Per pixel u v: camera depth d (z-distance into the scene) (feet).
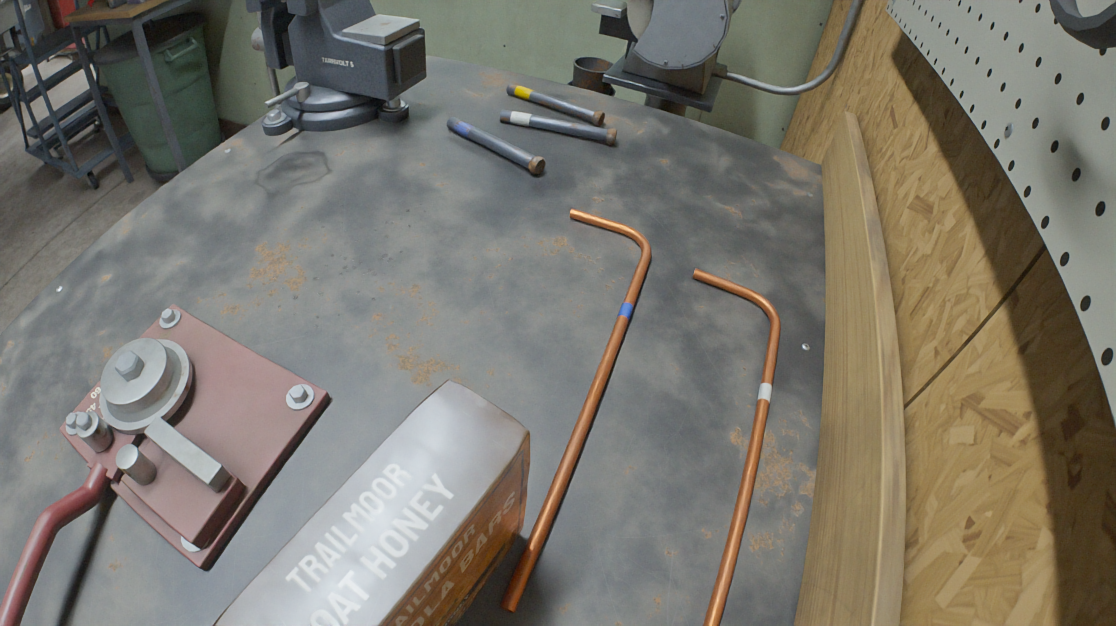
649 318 1.405
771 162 2.086
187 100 5.498
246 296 1.327
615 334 1.316
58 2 12.738
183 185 1.659
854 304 1.246
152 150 5.653
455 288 1.415
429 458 0.615
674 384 1.264
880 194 1.437
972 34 0.770
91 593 0.736
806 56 3.593
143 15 4.043
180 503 0.847
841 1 2.852
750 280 1.551
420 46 1.832
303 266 1.423
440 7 4.521
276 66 1.926
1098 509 0.338
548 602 0.898
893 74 1.534
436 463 0.612
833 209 1.727
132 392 0.935
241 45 5.746
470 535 0.615
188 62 5.219
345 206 1.621
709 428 1.186
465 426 0.651
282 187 1.674
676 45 2.412
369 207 1.626
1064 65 0.451
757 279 1.558
